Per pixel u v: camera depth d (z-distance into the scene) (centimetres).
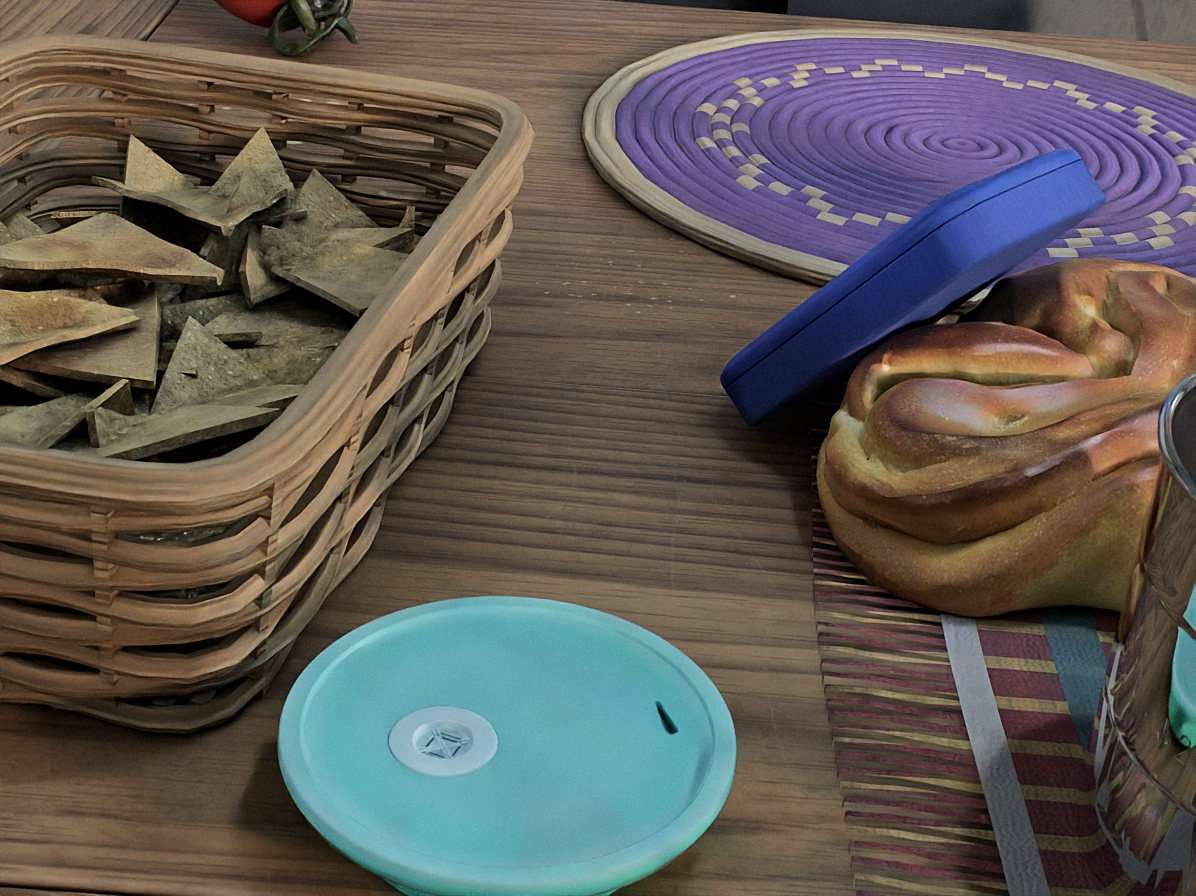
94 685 37.7
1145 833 34.2
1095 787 36.1
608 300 58.3
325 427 36.8
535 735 35.9
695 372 54.4
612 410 52.0
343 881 35.1
